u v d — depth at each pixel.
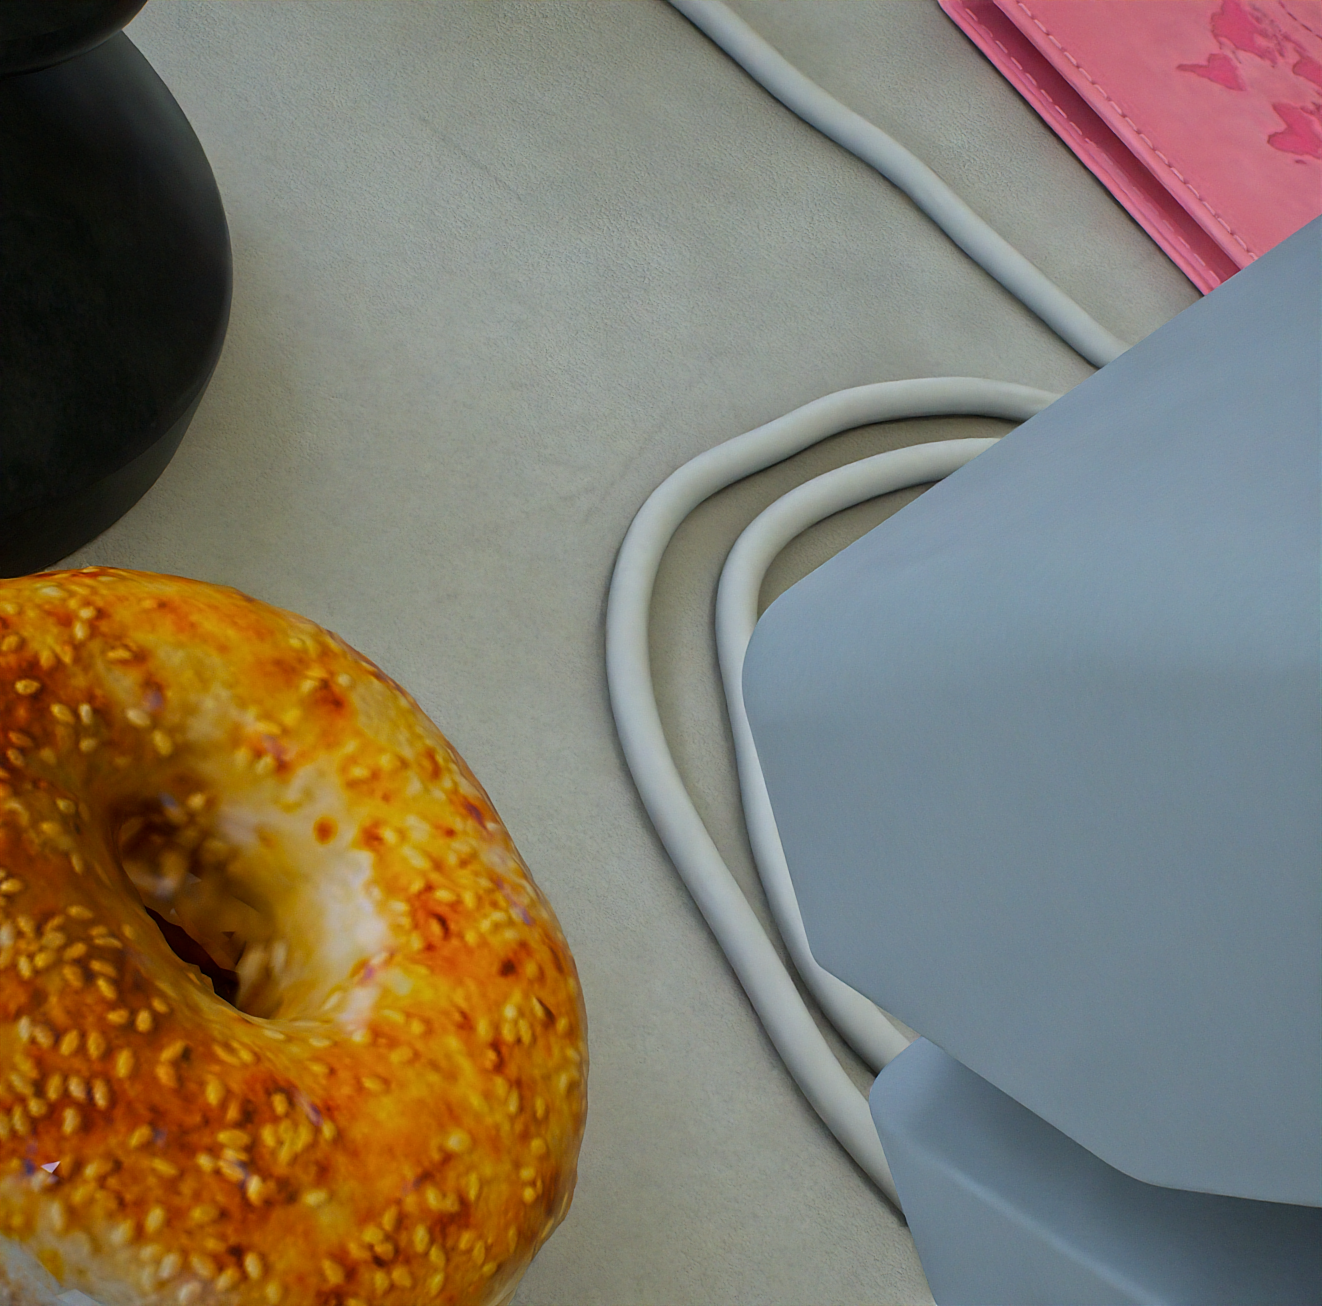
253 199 0.497
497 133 0.531
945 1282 0.166
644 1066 0.421
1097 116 0.601
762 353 0.523
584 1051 0.379
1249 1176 0.133
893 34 0.596
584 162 0.536
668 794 0.445
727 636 0.471
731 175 0.550
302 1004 0.371
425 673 0.449
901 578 0.143
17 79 0.431
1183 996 0.131
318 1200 0.349
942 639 0.137
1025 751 0.134
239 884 0.384
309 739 0.384
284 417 0.470
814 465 0.510
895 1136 0.163
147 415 0.434
